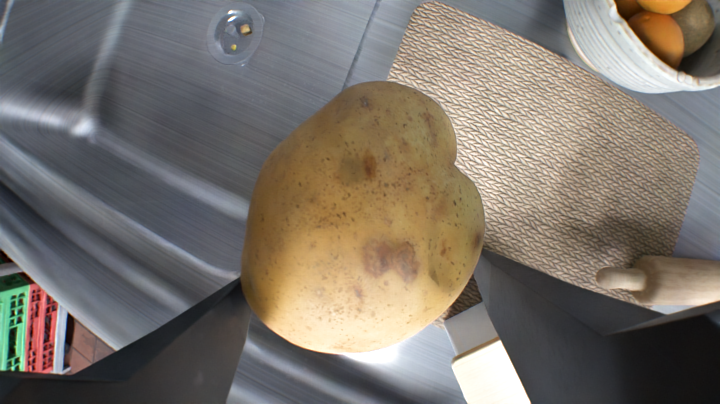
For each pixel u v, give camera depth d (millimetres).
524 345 76
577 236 262
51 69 445
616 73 206
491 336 215
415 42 274
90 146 497
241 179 522
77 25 462
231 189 523
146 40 539
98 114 551
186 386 70
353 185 71
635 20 191
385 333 79
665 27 174
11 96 384
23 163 332
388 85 88
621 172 256
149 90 540
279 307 79
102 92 549
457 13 270
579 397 55
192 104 531
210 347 82
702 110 247
